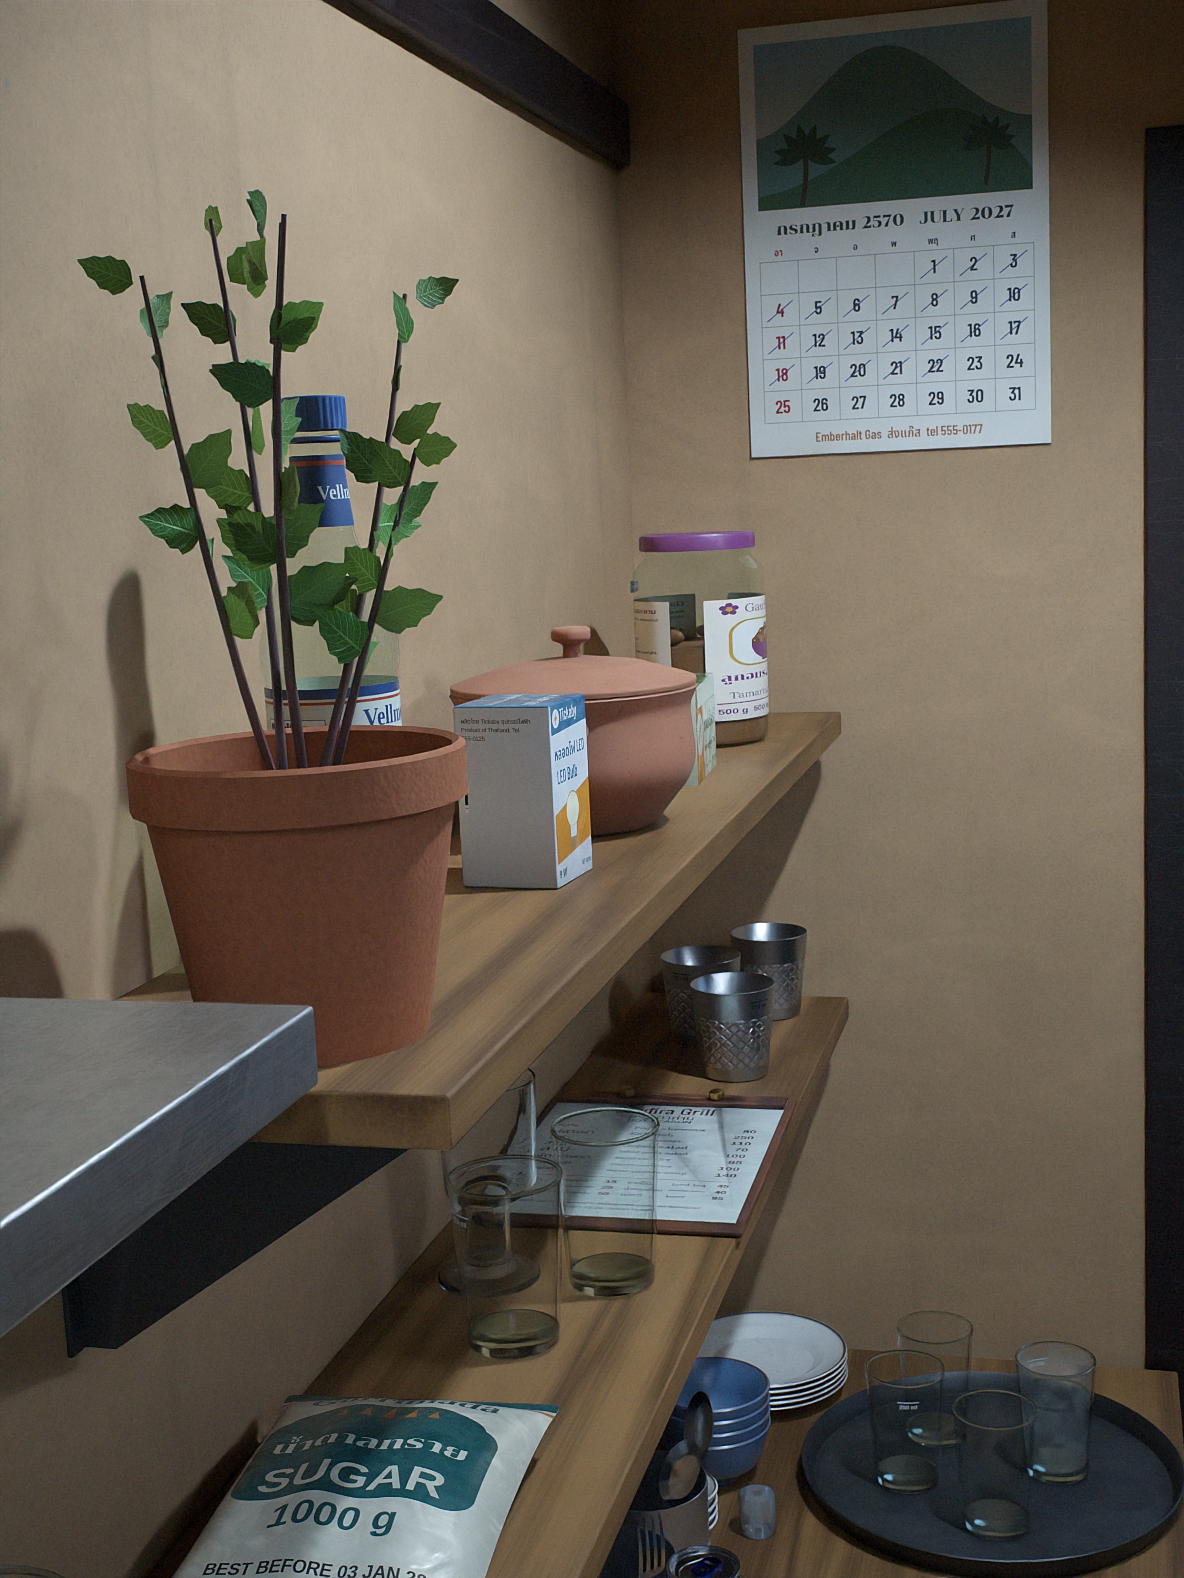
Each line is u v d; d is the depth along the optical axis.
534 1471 1.070
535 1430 1.046
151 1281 0.906
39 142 0.893
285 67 1.165
